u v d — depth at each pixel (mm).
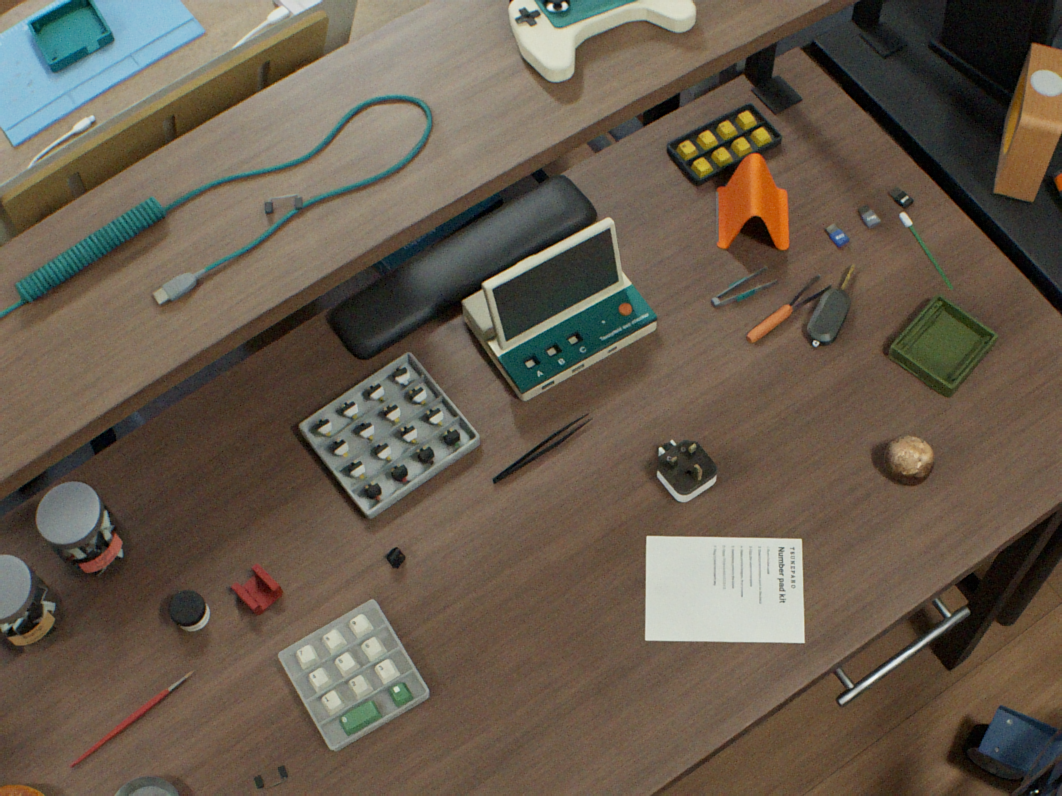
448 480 1382
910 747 2102
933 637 1428
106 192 1083
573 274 1374
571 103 1118
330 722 1303
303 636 1328
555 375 1402
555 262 1347
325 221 1076
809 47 1977
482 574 1352
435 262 1437
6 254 1064
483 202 2028
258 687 1311
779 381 1426
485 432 1399
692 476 1364
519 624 1338
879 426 1413
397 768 1291
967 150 1528
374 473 1367
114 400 1023
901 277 1470
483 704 1312
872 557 1369
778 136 1512
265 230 1073
